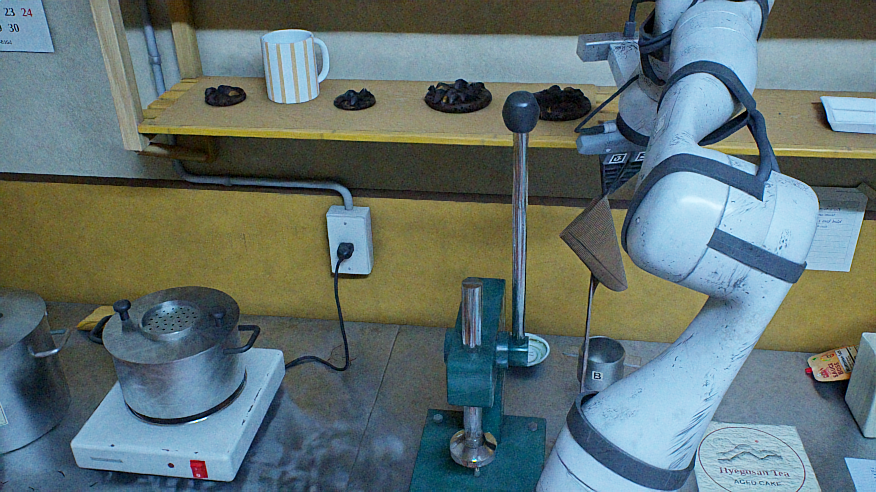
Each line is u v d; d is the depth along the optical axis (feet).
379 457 4.359
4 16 4.724
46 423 4.568
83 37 4.728
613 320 5.142
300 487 4.192
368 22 4.435
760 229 1.666
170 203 5.202
